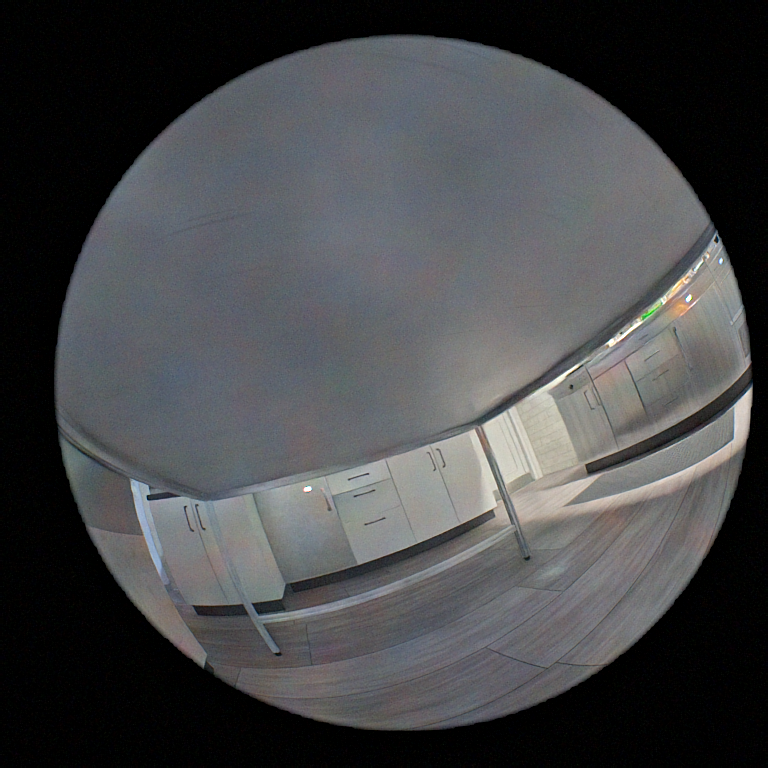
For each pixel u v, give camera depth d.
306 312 0.274
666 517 0.711
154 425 0.335
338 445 0.866
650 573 0.468
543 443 3.679
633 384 1.813
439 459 2.662
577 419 2.396
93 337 0.141
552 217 0.247
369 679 0.538
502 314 0.431
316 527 2.099
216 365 0.287
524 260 0.312
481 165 0.173
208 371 0.289
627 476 1.585
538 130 0.140
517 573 1.125
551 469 3.596
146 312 0.171
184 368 0.263
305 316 0.279
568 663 0.314
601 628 0.388
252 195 0.140
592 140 0.142
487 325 0.450
